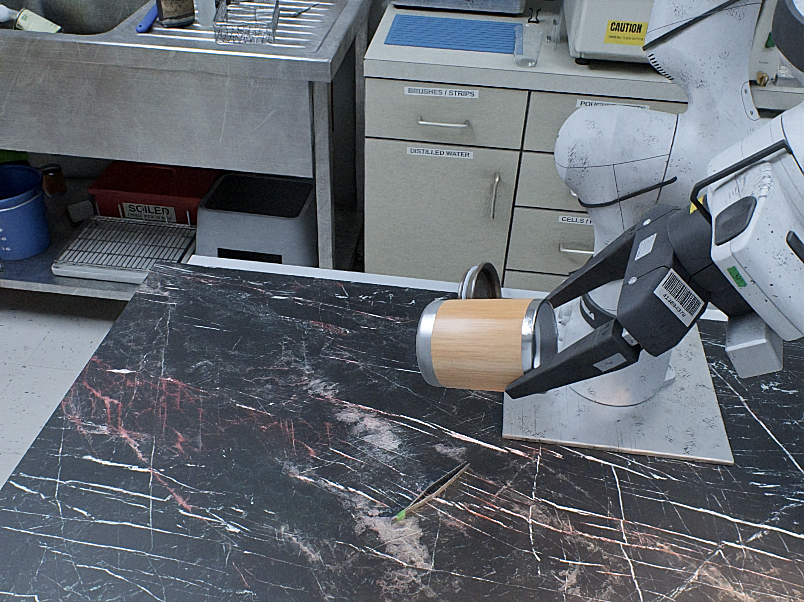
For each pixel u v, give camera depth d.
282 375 1.069
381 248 1.858
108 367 1.070
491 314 0.532
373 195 1.768
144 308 1.176
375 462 0.952
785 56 0.430
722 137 0.808
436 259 1.858
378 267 1.894
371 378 1.071
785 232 0.382
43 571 0.818
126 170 2.350
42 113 1.742
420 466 0.949
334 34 1.705
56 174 2.408
